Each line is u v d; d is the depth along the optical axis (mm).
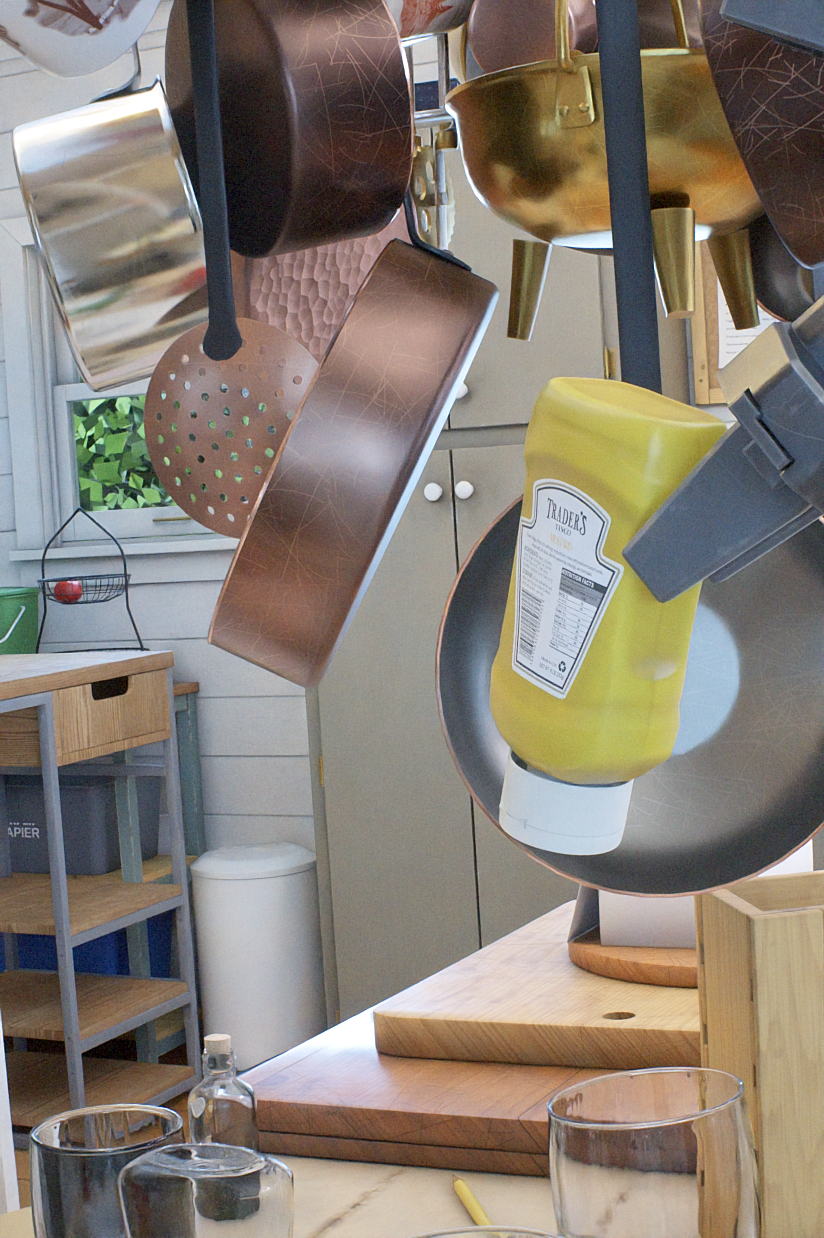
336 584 882
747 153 722
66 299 908
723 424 621
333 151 909
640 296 873
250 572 889
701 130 933
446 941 4172
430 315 892
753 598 918
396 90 915
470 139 991
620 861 900
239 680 4823
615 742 634
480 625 913
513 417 4020
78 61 846
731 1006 983
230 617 914
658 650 634
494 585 913
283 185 915
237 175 954
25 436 4992
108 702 4230
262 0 895
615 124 872
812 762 900
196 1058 4499
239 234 970
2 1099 3423
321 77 896
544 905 4077
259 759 4818
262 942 4500
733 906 972
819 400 547
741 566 647
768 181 725
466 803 4129
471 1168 1199
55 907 4066
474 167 995
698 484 596
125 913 4265
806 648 910
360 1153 1229
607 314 3943
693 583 603
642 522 614
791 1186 949
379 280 897
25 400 4984
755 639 920
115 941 4662
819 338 562
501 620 918
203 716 4871
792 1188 949
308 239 949
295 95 891
